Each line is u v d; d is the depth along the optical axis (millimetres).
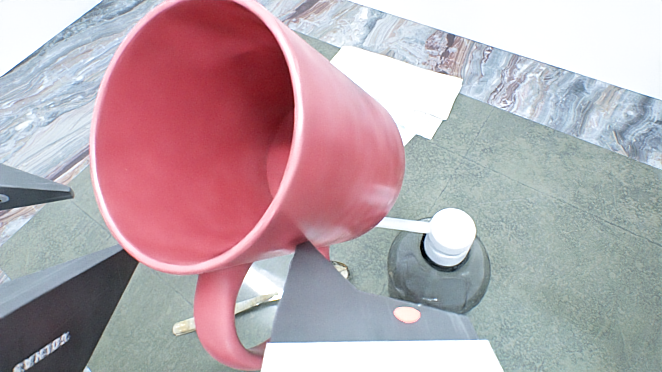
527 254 370
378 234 401
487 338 338
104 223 454
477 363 57
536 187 404
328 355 59
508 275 362
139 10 673
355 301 77
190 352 366
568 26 435
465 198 408
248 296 386
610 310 336
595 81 464
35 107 578
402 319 69
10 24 608
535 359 325
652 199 381
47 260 438
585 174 404
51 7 644
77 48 640
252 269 400
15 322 75
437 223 215
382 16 578
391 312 72
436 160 437
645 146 412
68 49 642
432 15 534
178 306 390
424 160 439
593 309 338
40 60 637
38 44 652
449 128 457
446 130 456
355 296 79
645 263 352
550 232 378
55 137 540
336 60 515
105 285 104
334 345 61
